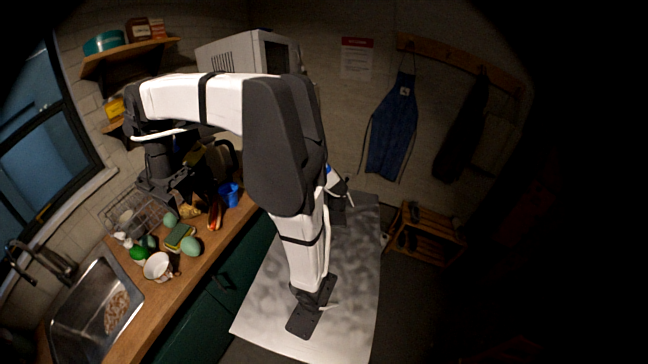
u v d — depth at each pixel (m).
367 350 0.339
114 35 0.237
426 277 1.250
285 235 0.238
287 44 0.596
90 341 0.432
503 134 0.459
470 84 0.476
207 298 0.642
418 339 0.929
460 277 1.063
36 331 0.258
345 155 1.355
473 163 0.734
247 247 0.821
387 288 1.256
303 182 0.145
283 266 0.524
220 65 0.568
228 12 0.649
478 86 0.404
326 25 0.691
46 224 0.373
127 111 0.176
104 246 0.580
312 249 0.237
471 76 0.439
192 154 0.410
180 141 0.365
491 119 0.480
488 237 0.735
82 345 0.408
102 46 0.231
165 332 0.463
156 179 0.292
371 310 0.406
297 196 0.151
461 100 0.582
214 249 0.543
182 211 0.634
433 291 1.150
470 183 0.862
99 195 0.560
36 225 0.339
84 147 0.479
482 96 0.404
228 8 0.628
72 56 0.203
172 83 0.138
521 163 0.419
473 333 0.793
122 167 0.626
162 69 0.580
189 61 0.676
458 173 0.775
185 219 0.649
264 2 0.670
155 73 0.537
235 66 0.554
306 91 0.136
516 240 0.557
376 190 1.419
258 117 0.113
